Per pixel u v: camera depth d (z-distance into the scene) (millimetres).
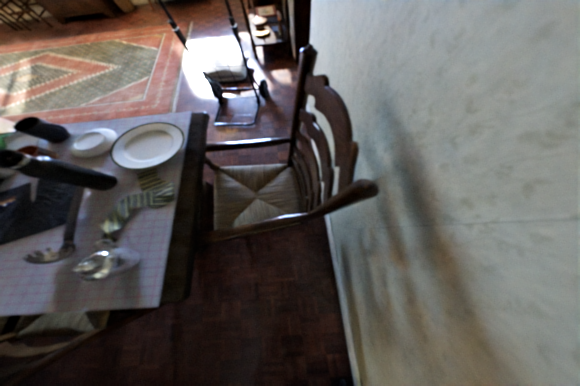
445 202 218
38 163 403
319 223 1195
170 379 910
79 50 2435
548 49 120
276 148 1488
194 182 551
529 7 126
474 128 174
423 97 234
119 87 2005
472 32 166
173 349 962
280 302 1019
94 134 653
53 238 505
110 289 437
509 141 147
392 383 439
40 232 515
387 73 309
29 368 488
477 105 169
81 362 967
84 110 1876
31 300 439
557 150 121
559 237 125
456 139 194
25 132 587
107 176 541
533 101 130
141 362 948
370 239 474
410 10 239
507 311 163
